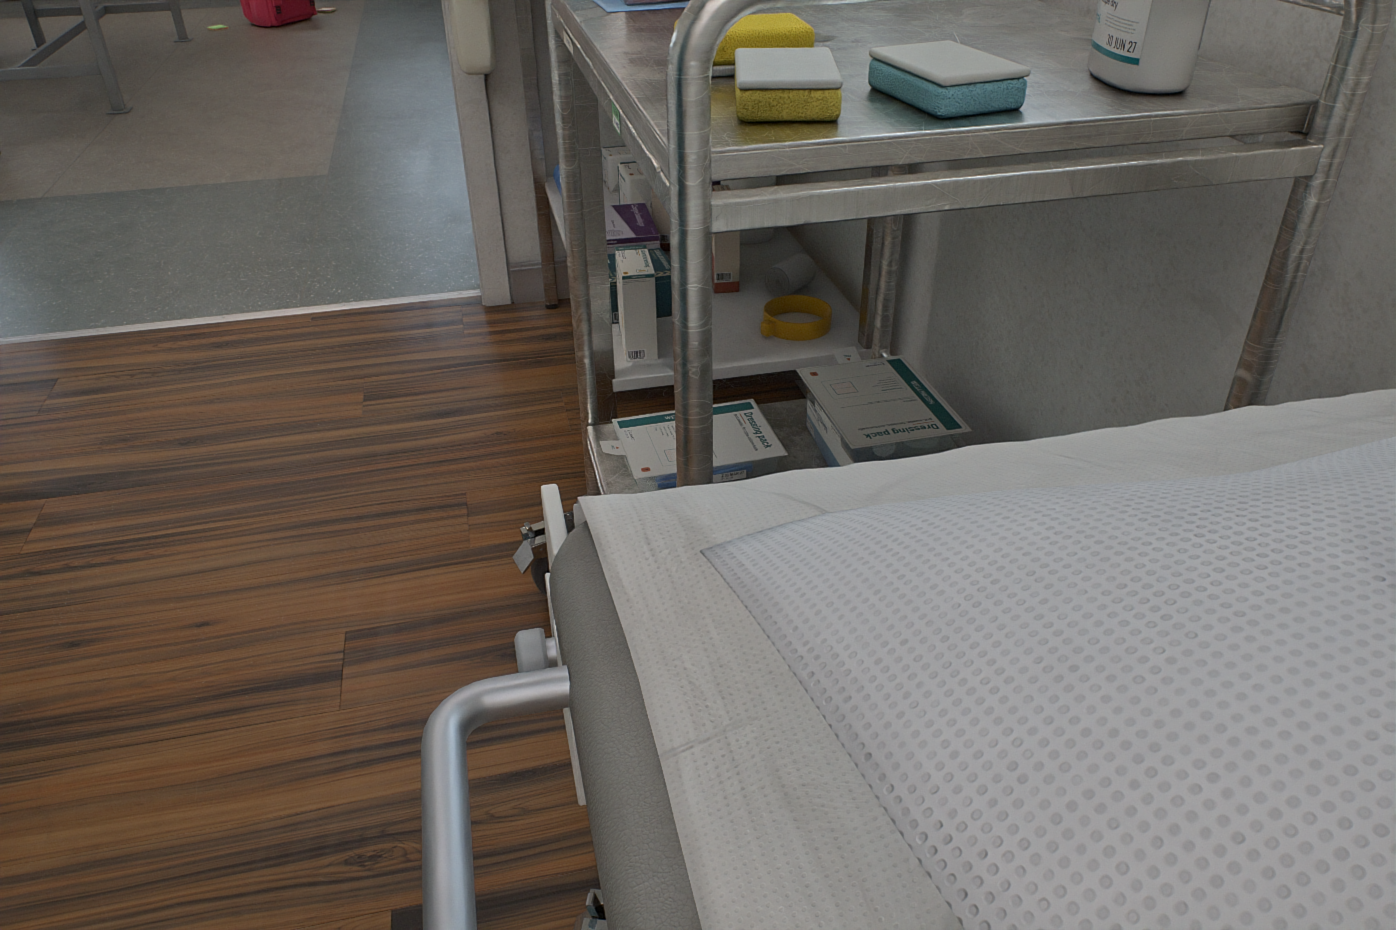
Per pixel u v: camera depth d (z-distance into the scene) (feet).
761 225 1.993
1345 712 0.334
